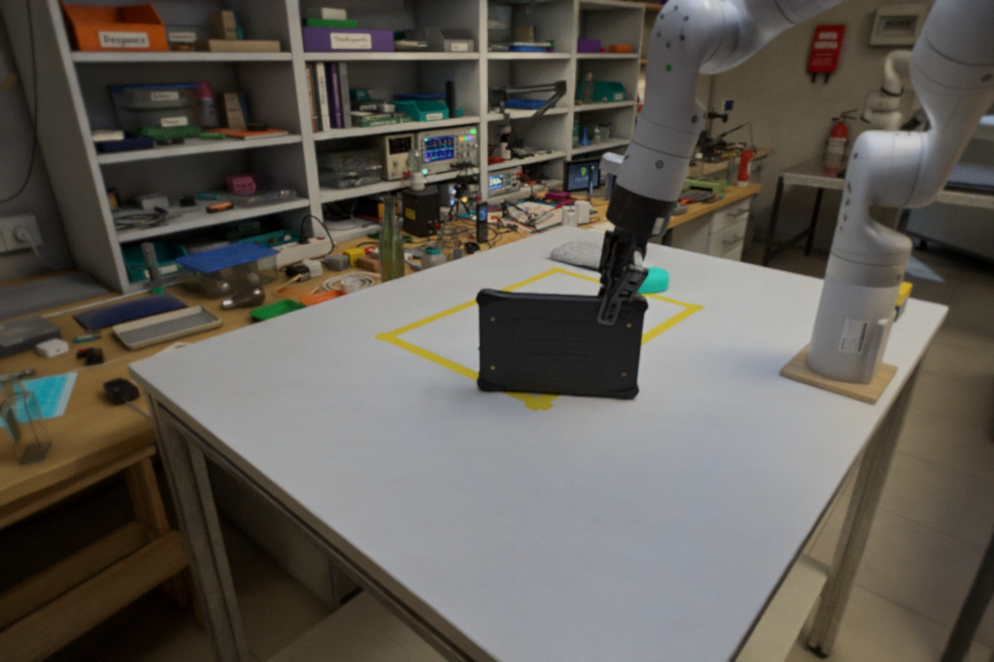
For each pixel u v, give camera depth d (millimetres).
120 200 1873
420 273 1322
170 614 1619
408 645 1268
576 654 489
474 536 607
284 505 726
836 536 1895
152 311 1503
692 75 631
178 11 1854
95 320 1442
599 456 728
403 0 2437
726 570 569
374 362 944
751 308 1152
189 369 920
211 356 959
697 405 835
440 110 2347
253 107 2013
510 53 2474
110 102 1785
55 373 1238
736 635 506
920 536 1897
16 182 1691
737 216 3006
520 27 2782
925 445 2338
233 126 1986
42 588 1414
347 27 1978
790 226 4696
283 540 1699
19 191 1568
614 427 785
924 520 1962
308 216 1905
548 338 820
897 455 2278
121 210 1819
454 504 650
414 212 2126
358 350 982
